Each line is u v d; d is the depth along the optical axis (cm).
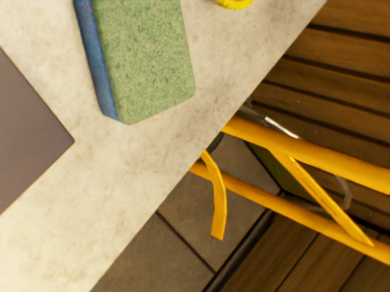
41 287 54.6
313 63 131.4
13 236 52.2
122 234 57.8
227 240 194.7
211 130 60.6
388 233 243.3
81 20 50.3
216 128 60.9
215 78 59.5
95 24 48.9
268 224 201.9
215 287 195.7
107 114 52.8
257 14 60.5
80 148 53.7
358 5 106.7
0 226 51.4
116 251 57.9
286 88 147.3
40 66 50.2
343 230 116.4
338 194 177.3
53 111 51.7
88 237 56.0
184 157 59.6
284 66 139.5
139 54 50.7
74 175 53.9
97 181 55.2
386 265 170.0
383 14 104.6
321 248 183.0
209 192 186.9
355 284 171.2
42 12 49.4
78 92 52.5
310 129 156.1
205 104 59.6
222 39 59.0
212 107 60.1
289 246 188.8
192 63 57.8
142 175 57.6
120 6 48.9
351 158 83.5
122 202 57.1
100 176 55.3
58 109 51.8
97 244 56.6
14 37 48.6
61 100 51.8
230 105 61.2
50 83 51.0
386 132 134.0
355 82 125.5
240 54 60.5
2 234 51.6
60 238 54.5
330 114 143.9
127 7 49.2
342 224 110.8
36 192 52.4
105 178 55.6
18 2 48.2
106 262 57.6
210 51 58.6
